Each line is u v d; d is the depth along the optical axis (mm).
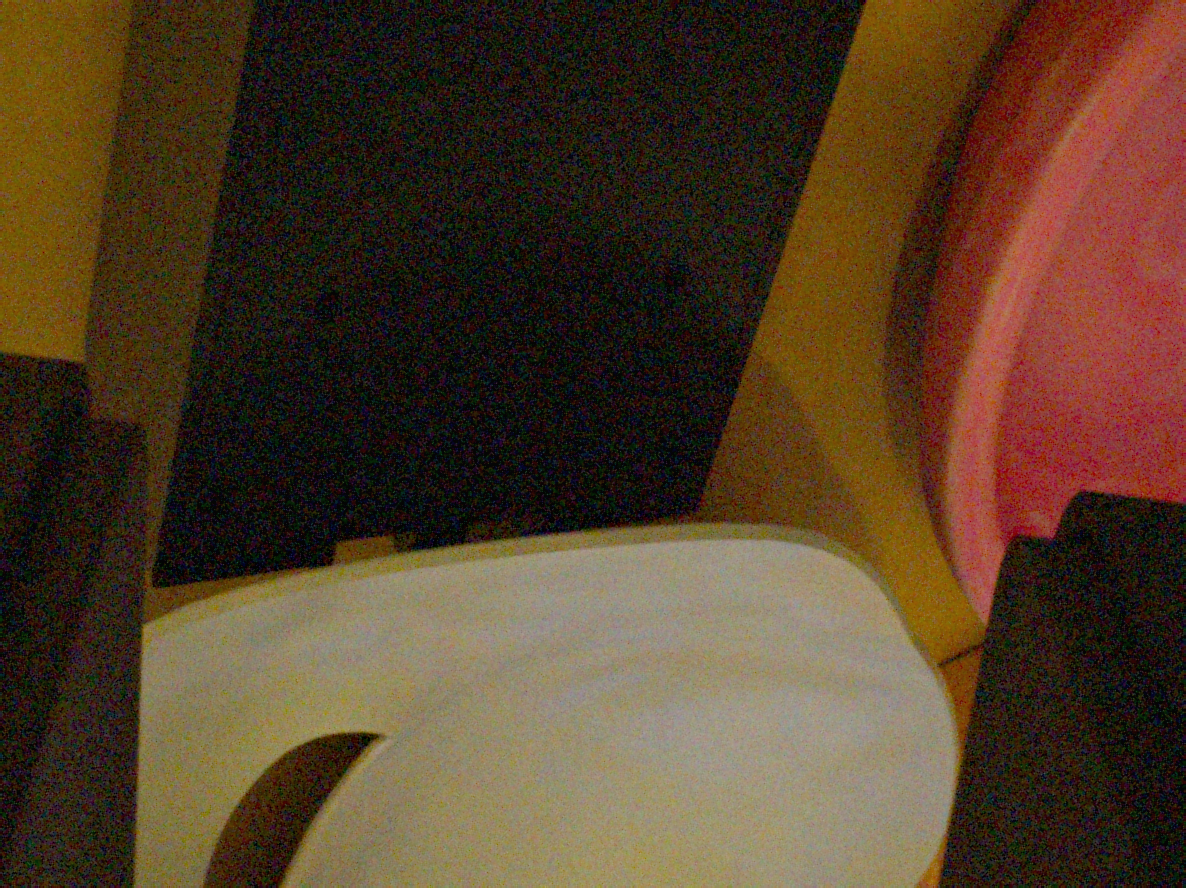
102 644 62
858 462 322
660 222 225
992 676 71
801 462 316
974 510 288
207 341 205
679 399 241
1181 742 59
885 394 317
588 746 315
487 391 227
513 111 207
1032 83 267
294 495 222
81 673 59
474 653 273
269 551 225
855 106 282
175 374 209
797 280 295
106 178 236
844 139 284
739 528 223
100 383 229
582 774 320
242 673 253
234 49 192
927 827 311
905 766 305
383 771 294
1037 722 65
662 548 221
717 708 308
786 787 322
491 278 218
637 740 315
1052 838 63
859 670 290
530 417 232
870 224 295
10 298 239
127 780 70
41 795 54
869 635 261
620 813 328
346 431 220
